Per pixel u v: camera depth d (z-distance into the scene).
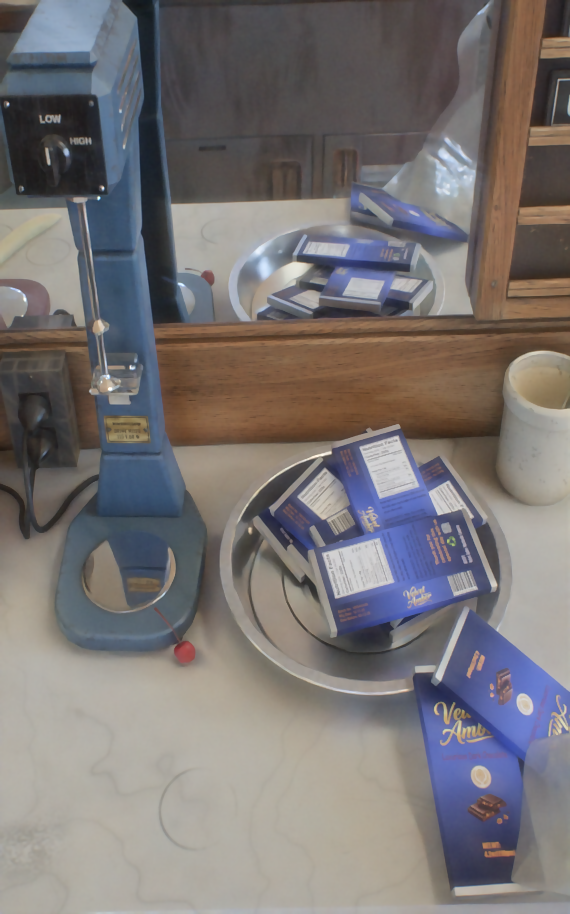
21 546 1.061
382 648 0.932
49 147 0.676
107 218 0.850
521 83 0.898
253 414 1.136
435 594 0.913
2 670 0.948
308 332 1.082
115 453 1.003
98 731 0.897
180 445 1.165
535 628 0.961
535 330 1.080
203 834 0.824
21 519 1.080
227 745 0.882
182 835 0.824
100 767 0.871
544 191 0.979
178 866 0.805
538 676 0.868
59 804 0.847
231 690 0.923
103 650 0.950
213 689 0.924
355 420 1.141
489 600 0.945
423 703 0.839
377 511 0.974
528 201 0.985
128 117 0.753
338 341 1.082
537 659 0.936
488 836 0.787
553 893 0.779
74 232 0.860
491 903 0.775
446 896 0.780
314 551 0.939
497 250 0.993
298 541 0.989
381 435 1.026
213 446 1.163
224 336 1.085
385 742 0.879
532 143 0.932
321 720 0.897
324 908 0.777
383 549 0.940
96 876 0.801
